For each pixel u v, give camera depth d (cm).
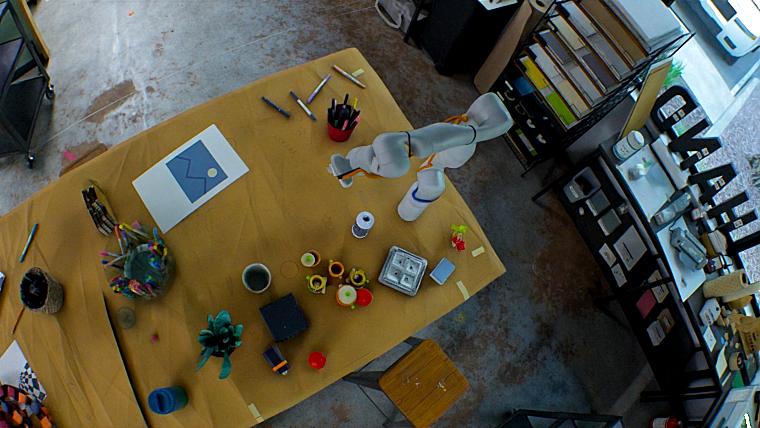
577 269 289.4
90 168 142.7
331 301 151.6
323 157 170.2
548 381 254.7
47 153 219.3
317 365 136.7
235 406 129.9
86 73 246.0
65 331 119.4
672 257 208.5
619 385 266.2
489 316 260.7
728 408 174.0
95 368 118.4
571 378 259.3
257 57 284.6
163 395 103.8
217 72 272.7
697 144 214.1
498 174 299.0
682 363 254.8
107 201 139.5
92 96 241.9
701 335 198.1
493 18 270.9
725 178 203.1
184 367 129.7
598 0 179.0
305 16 308.6
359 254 160.3
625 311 256.5
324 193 165.1
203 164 156.4
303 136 171.3
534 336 263.4
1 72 161.6
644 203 215.7
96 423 111.5
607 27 185.4
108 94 245.8
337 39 307.1
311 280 148.7
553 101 248.1
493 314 261.8
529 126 281.0
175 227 145.6
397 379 171.9
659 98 226.2
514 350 256.8
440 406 171.8
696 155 218.1
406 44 321.6
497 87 280.5
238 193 156.4
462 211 177.4
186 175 153.1
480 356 250.2
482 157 300.5
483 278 169.3
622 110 255.2
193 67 269.5
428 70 317.0
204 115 163.5
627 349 278.0
